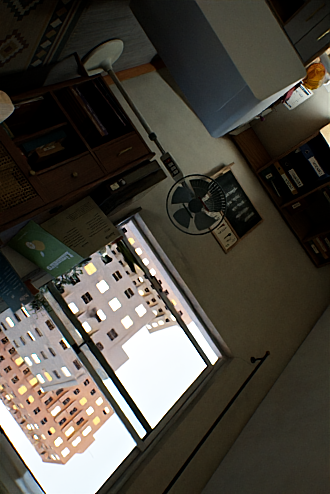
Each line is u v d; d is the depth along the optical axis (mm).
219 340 3029
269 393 3005
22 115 2367
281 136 3806
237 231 3432
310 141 3409
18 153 2098
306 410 2584
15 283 1985
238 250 3380
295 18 2877
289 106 3575
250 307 3250
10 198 2011
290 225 3806
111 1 2334
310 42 2884
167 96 3495
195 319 3045
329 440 2249
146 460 2467
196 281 3036
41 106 2442
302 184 3553
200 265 3106
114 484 2393
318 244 3772
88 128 2493
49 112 2423
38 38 2215
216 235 3274
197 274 3062
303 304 3603
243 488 2319
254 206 3640
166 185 3174
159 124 3340
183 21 2221
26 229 2142
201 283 3056
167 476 2459
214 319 3015
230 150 3728
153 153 2610
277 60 2349
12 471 1945
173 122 3437
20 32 2081
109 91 2588
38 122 2530
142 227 2983
